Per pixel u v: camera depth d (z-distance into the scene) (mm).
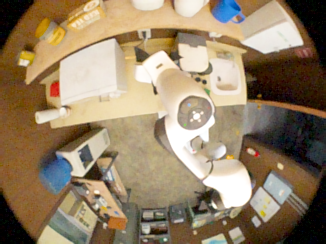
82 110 768
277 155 899
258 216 850
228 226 1312
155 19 224
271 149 1082
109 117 797
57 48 208
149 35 511
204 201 1686
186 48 470
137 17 218
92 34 219
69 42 212
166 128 262
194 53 477
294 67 404
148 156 1876
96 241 652
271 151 1058
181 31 514
